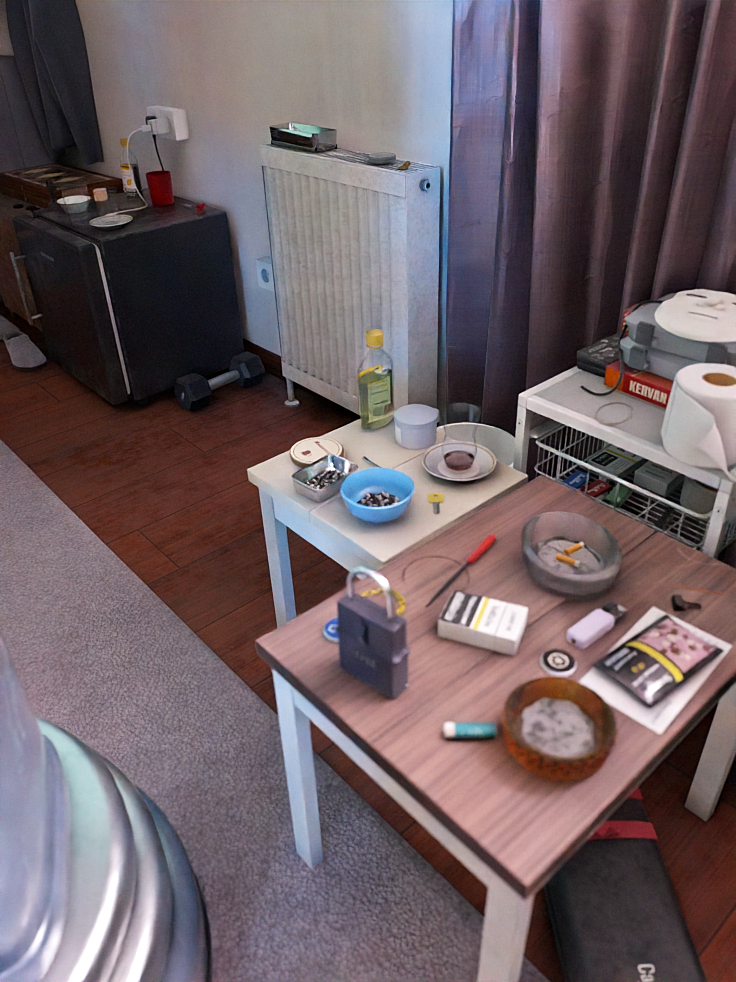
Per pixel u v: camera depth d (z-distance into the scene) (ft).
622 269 4.382
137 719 4.313
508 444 5.113
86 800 2.836
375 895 3.443
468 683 2.687
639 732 2.495
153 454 6.772
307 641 2.876
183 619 5.012
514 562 3.241
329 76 5.784
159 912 2.741
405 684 2.656
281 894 3.459
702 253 3.896
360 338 6.027
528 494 3.666
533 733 2.455
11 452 6.837
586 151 4.277
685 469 3.229
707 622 2.913
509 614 2.865
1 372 8.326
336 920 3.355
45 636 4.885
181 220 6.991
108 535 5.799
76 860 2.640
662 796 3.833
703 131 3.549
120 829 2.753
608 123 4.203
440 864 3.578
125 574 5.377
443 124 5.157
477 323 5.469
